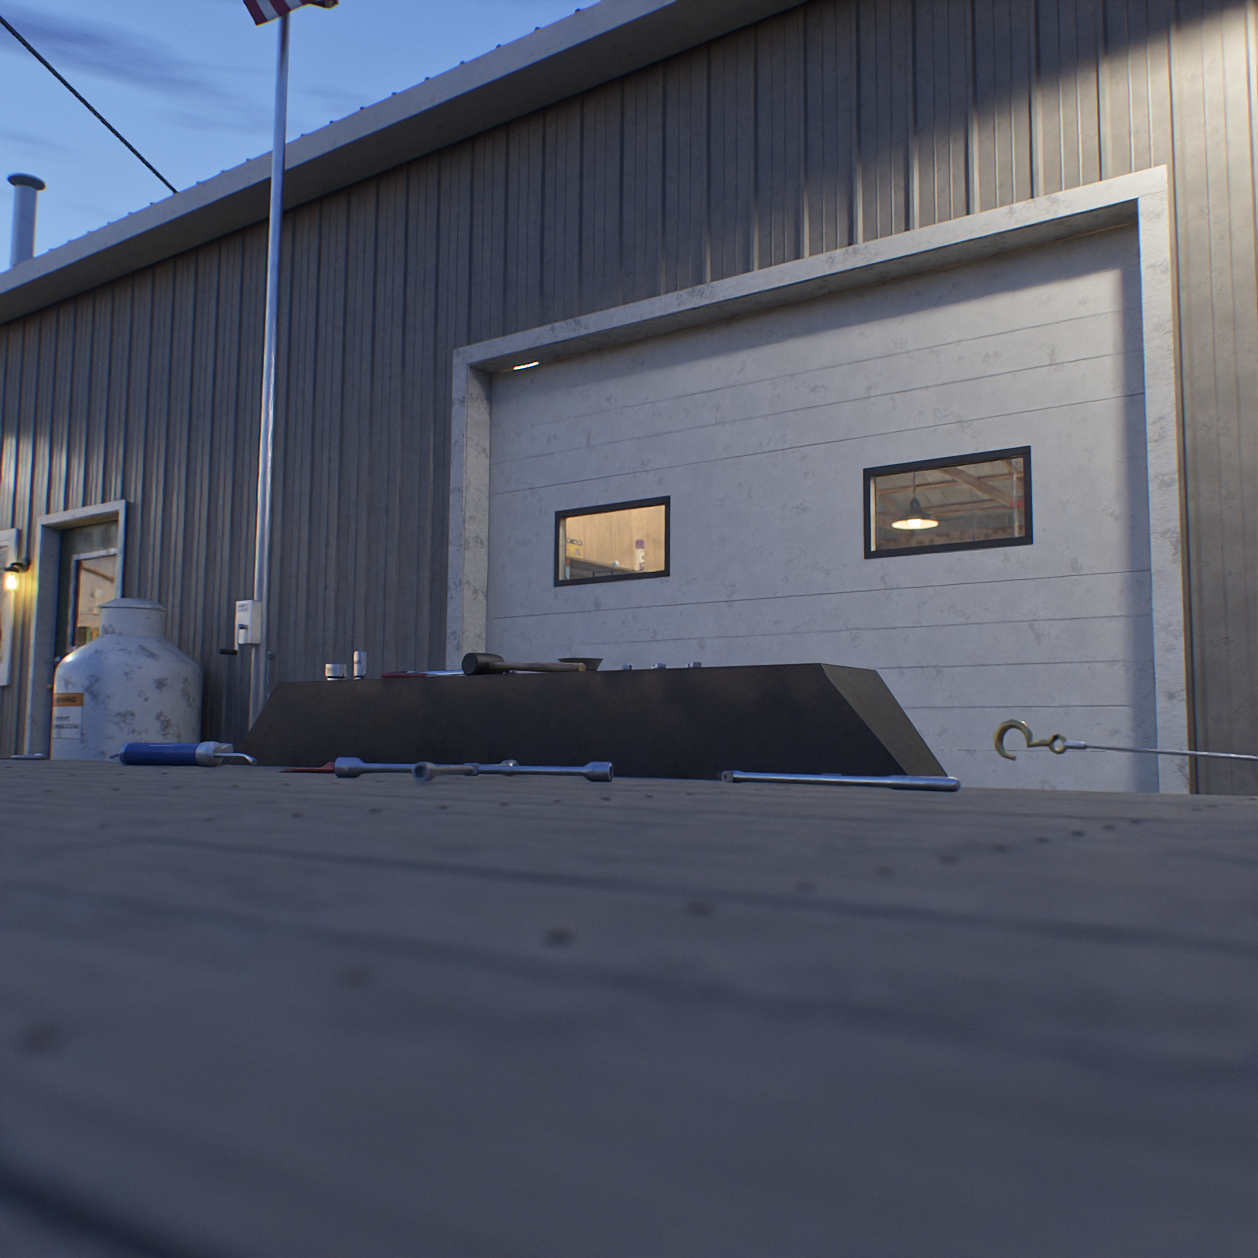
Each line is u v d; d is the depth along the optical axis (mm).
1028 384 4293
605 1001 316
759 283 4798
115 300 7757
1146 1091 238
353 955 380
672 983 344
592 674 2549
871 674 2404
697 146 5073
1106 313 4152
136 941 402
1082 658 4101
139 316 7569
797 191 4760
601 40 5075
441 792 1595
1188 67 3913
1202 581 3758
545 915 476
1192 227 3864
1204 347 3812
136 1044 267
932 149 4429
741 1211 175
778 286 4744
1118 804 1429
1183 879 629
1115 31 4064
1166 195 3894
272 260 5562
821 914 486
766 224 4834
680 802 1386
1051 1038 283
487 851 744
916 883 593
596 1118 217
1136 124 3997
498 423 5836
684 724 2400
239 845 770
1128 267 4120
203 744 2861
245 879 589
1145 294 3907
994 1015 307
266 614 5414
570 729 2572
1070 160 4119
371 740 2941
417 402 5972
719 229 4969
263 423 5488
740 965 373
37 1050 261
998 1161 197
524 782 2007
